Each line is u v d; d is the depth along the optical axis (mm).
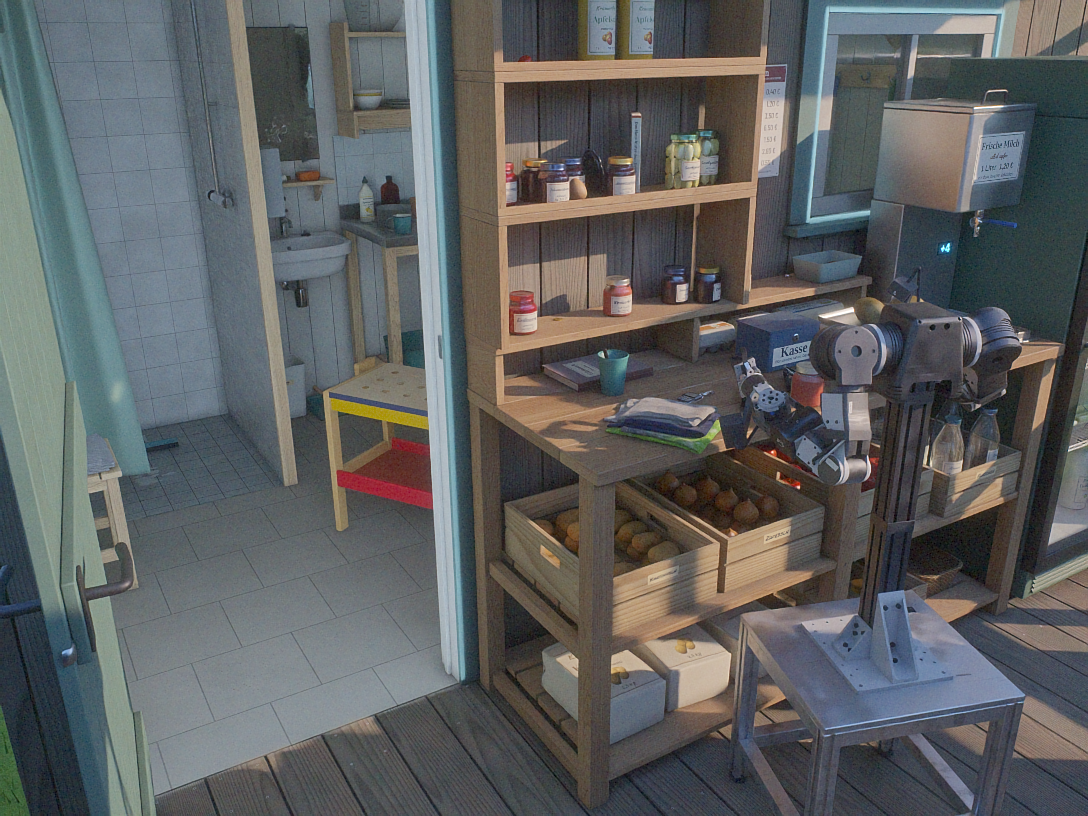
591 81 2323
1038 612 3009
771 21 2555
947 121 2538
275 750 2448
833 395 1748
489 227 2106
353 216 4685
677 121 2494
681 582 2236
